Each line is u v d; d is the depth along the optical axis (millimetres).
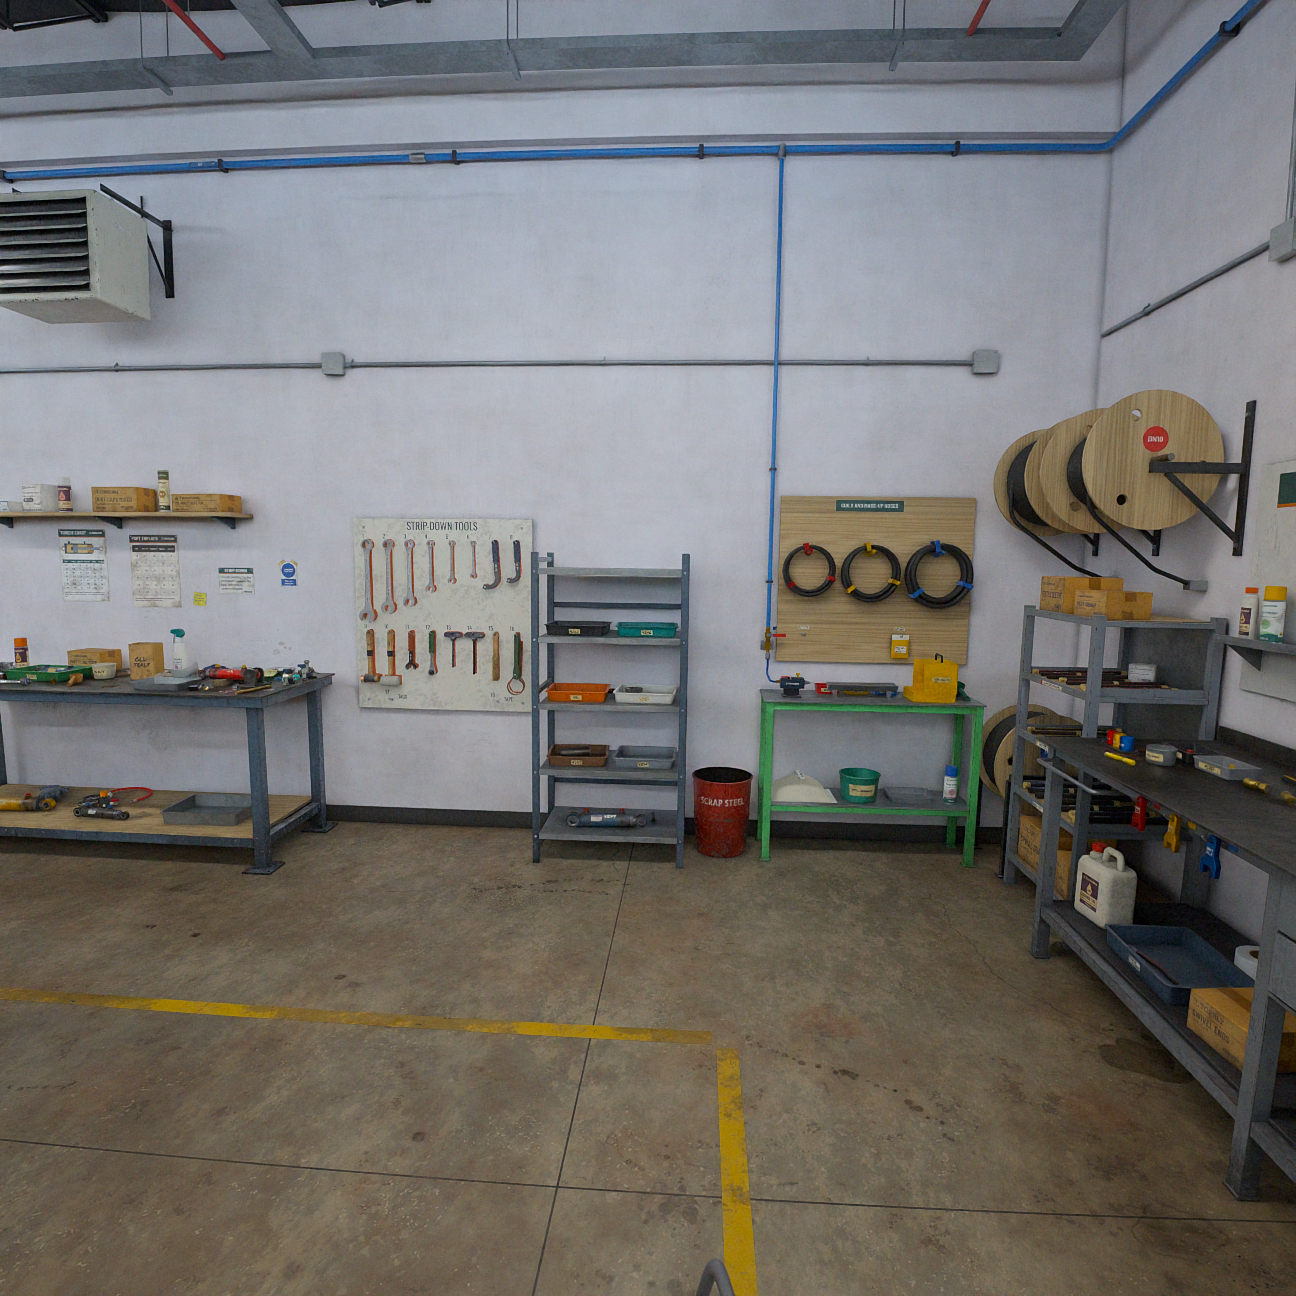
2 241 3636
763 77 3834
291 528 4354
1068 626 4138
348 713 4465
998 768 3847
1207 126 3086
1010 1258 1715
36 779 4652
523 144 3996
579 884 3720
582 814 4046
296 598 4402
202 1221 1782
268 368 4251
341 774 4514
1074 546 4086
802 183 3954
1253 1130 1834
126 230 3809
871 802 4040
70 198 3546
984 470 4069
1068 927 2857
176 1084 2253
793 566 4177
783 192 3965
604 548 4252
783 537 4161
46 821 3923
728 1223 1810
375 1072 2333
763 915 3418
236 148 4044
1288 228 2582
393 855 4042
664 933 3243
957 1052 2462
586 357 4133
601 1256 1718
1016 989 2832
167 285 4200
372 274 4152
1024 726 3665
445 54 3533
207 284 4216
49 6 3924
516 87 3916
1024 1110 2196
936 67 3775
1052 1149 2045
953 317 3985
